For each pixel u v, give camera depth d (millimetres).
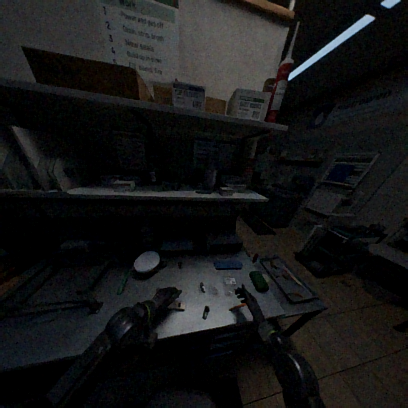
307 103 2368
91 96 332
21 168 373
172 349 767
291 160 2594
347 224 1517
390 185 1448
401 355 961
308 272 1650
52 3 376
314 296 633
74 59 301
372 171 1569
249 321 457
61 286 511
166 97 430
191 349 623
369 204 1611
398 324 1100
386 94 1478
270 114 483
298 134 2605
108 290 513
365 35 1181
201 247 810
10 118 481
